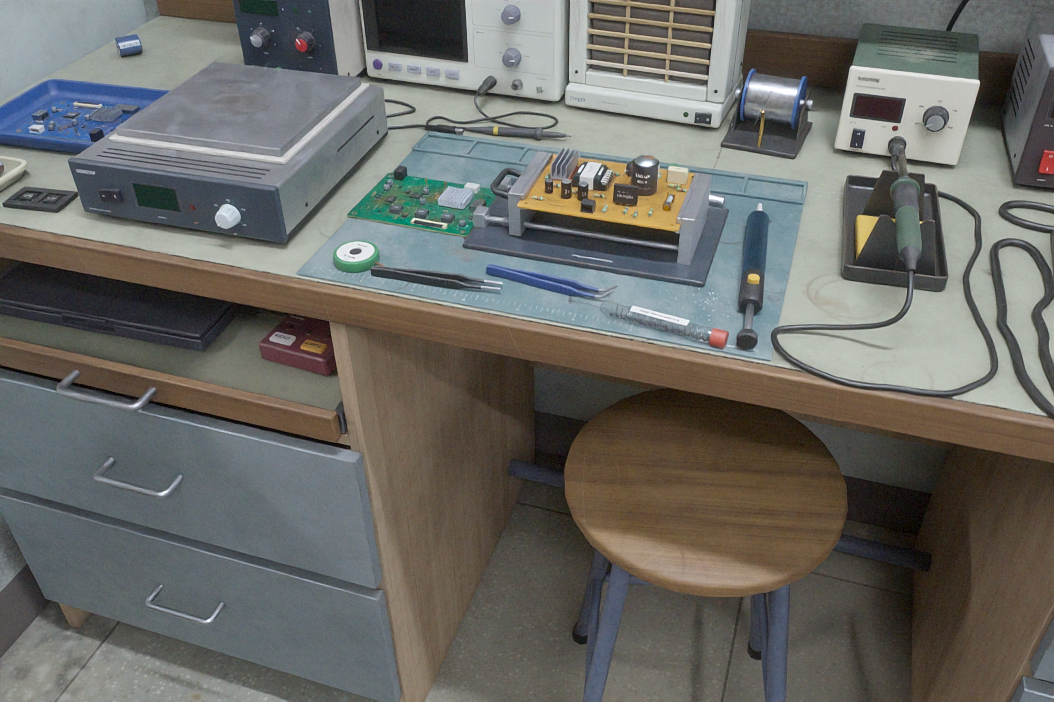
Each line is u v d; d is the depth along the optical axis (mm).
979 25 1122
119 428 1097
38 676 1420
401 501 1136
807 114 1086
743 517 982
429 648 1350
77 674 1421
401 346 1048
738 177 1010
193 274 902
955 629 1175
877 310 821
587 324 808
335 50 1161
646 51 1101
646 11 1074
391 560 1140
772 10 1187
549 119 1140
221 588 1236
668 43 1077
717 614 1488
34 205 982
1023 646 891
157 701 1384
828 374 747
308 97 1005
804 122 1079
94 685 1406
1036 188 987
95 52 1340
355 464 998
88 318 1095
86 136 1107
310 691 1393
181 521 1172
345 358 933
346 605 1163
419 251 905
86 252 932
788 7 1179
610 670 1413
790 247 900
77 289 1140
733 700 1371
